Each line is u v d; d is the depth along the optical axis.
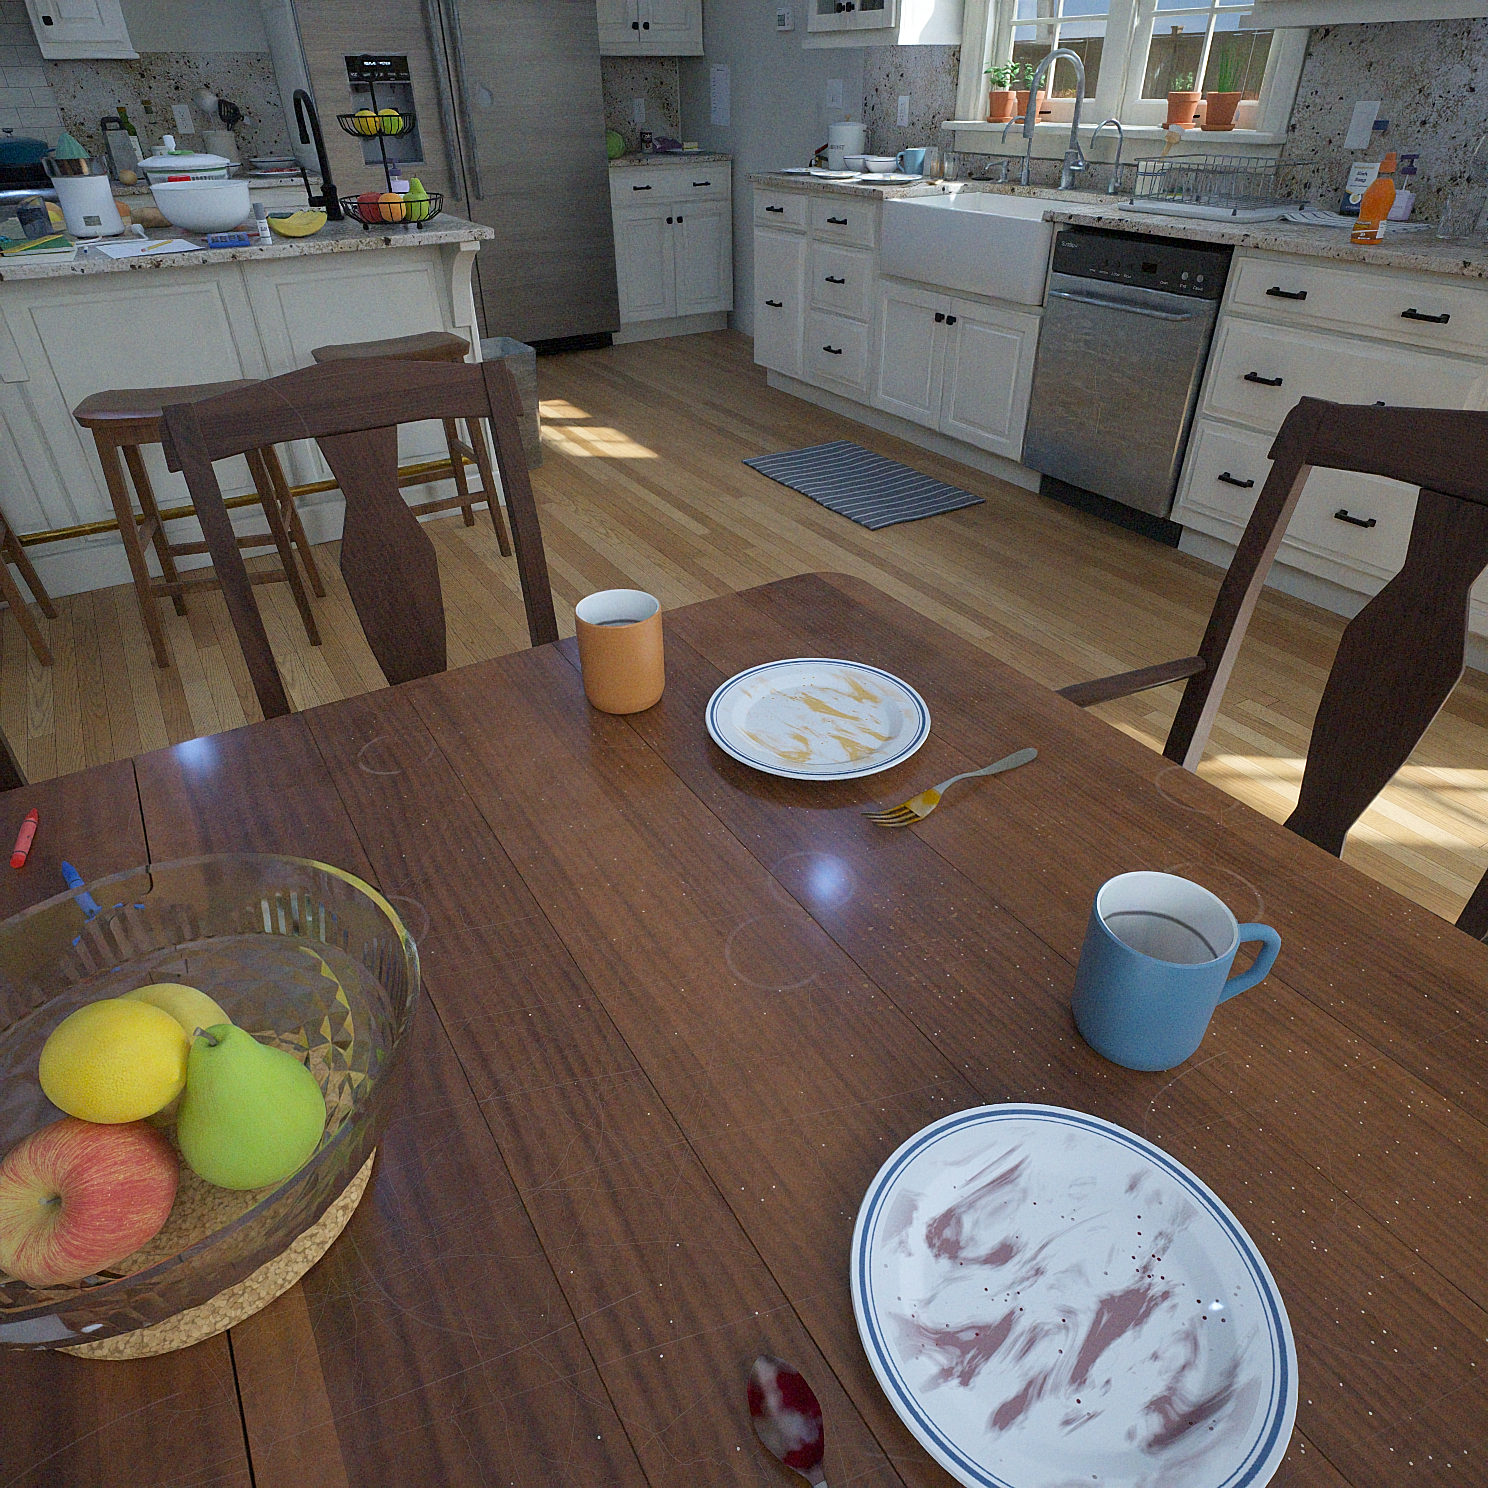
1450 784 2.128
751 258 5.640
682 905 0.744
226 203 2.814
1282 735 2.292
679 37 5.296
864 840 0.805
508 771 0.891
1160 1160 0.546
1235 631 1.195
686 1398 0.467
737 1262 0.520
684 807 0.844
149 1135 0.499
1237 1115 0.589
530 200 4.972
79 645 2.734
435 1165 0.569
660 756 0.908
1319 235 2.551
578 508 3.554
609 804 0.849
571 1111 0.597
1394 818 2.035
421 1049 0.637
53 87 4.376
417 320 3.158
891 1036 0.641
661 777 0.880
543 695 1.000
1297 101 2.956
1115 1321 0.486
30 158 4.228
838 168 4.426
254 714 2.424
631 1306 0.502
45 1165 0.462
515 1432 0.456
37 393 2.742
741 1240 0.530
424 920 0.734
